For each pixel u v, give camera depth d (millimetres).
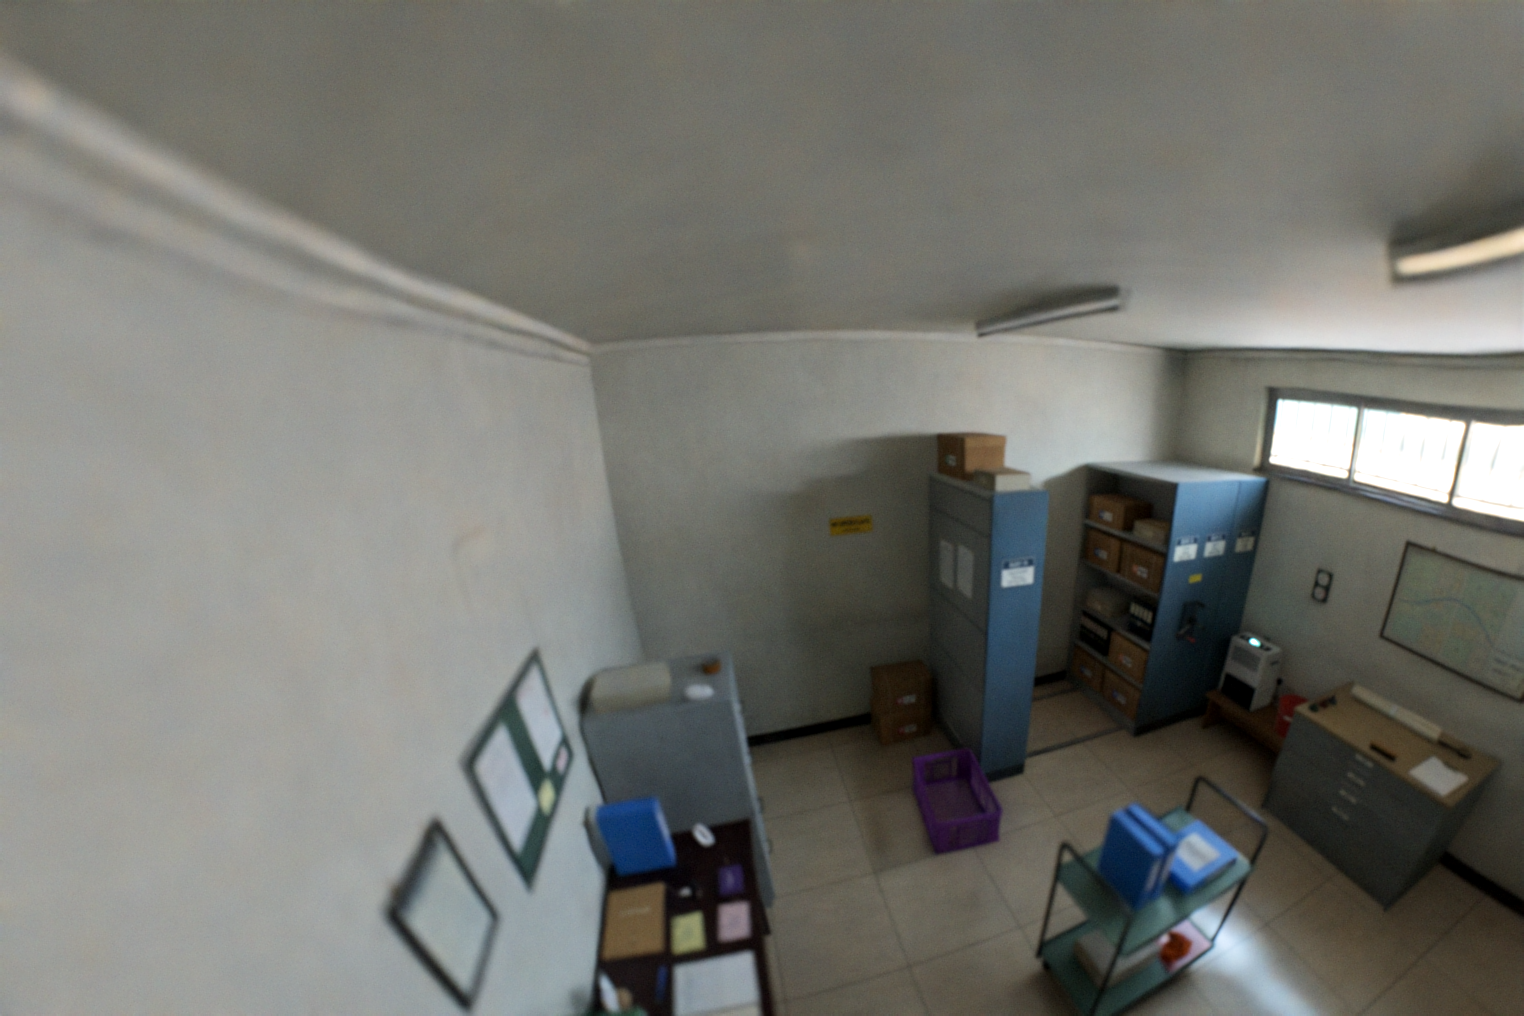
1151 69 440
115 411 448
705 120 563
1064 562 4157
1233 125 526
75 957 399
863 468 3365
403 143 475
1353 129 489
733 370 2903
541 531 1784
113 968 411
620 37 374
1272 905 2297
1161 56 415
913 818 3129
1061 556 4126
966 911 2496
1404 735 2299
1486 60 410
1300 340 2458
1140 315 2290
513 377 1577
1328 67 403
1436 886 2151
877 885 2667
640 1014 1085
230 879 472
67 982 397
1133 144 635
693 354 2800
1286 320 1937
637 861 1846
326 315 679
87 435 432
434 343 1045
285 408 601
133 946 419
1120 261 1348
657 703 2024
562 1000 1187
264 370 574
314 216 604
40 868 388
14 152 453
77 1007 400
